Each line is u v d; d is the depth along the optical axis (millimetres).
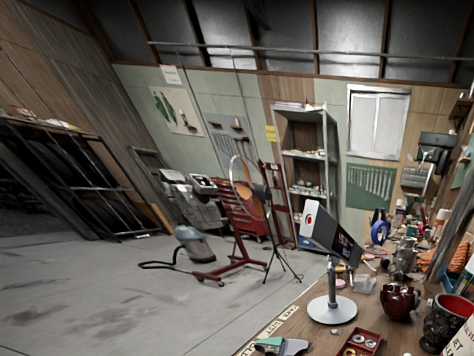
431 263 550
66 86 2128
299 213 2908
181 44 2072
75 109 2216
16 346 1112
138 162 2757
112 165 2586
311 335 316
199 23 1989
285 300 1903
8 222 2722
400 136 2175
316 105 2046
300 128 2344
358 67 1924
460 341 197
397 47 1778
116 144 2575
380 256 739
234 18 1905
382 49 1769
